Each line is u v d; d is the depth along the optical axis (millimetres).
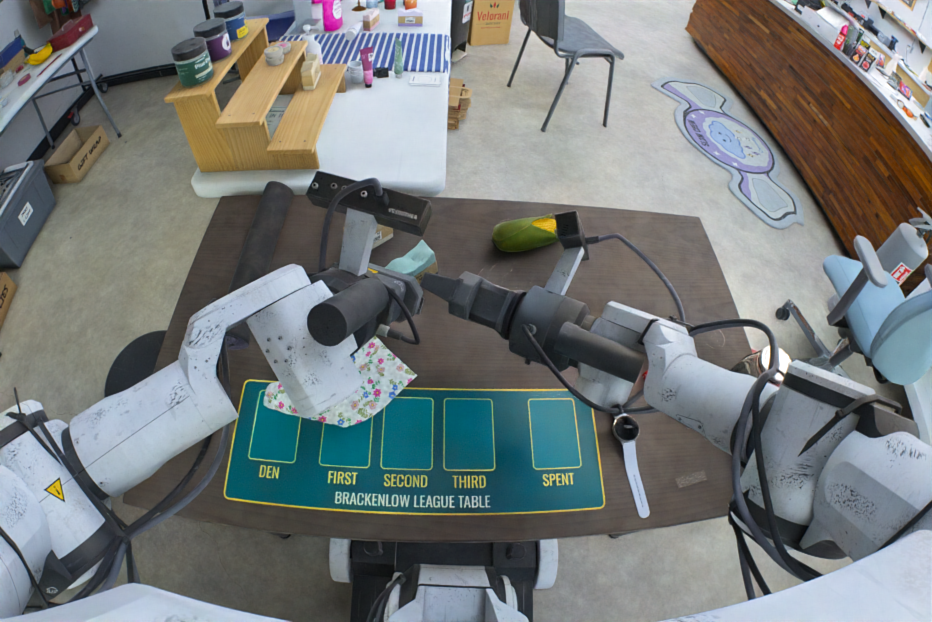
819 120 2115
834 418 227
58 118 2144
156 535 1078
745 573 245
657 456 640
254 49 996
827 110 2027
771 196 2252
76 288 1542
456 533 561
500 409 669
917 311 909
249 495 558
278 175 928
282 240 823
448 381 689
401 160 979
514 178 2094
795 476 242
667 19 3904
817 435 235
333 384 349
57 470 214
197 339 298
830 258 1356
